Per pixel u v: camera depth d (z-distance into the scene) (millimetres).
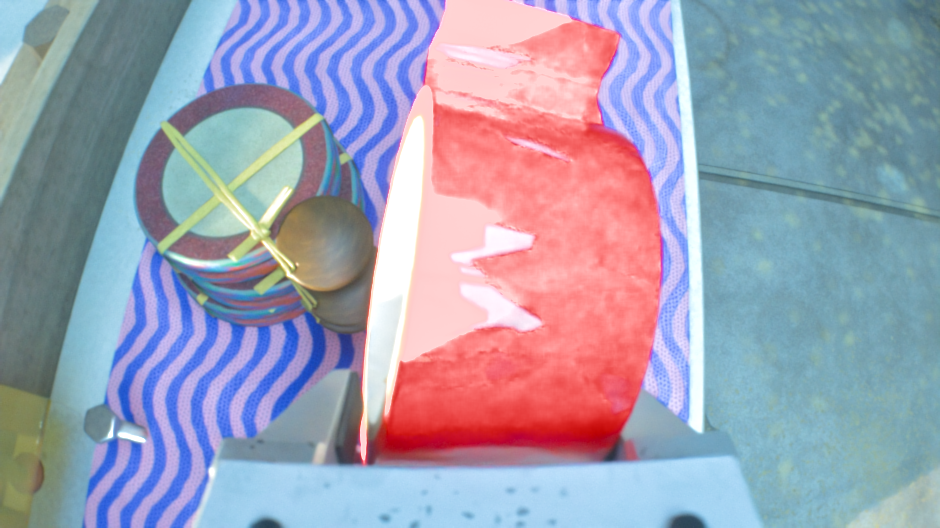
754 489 1124
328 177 267
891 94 1568
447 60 158
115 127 331
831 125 1494
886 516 1102
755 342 1246
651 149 366
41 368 276
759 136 1456
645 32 403
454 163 117
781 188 1409
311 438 128
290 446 121
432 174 114
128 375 294
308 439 128
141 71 349
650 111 376
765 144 1448
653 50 399
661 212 350
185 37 384
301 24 389
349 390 149
